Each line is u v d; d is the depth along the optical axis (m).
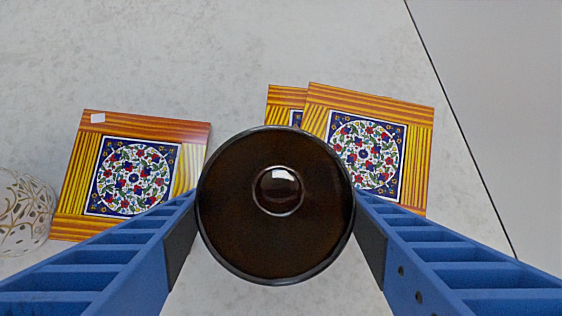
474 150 0.262
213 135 0.266
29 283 0.078
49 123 0.265
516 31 0.201
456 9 0.244
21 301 0.066
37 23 0.288
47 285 0.079
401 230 0.100
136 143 0.253
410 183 0.242
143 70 0.279
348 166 0.243
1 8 0.291
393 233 0.097
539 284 0.073
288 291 0.237
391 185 0.241
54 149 0.260
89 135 0.253
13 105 0.268
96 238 0.097
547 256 0.219
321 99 0.256
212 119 0.269
